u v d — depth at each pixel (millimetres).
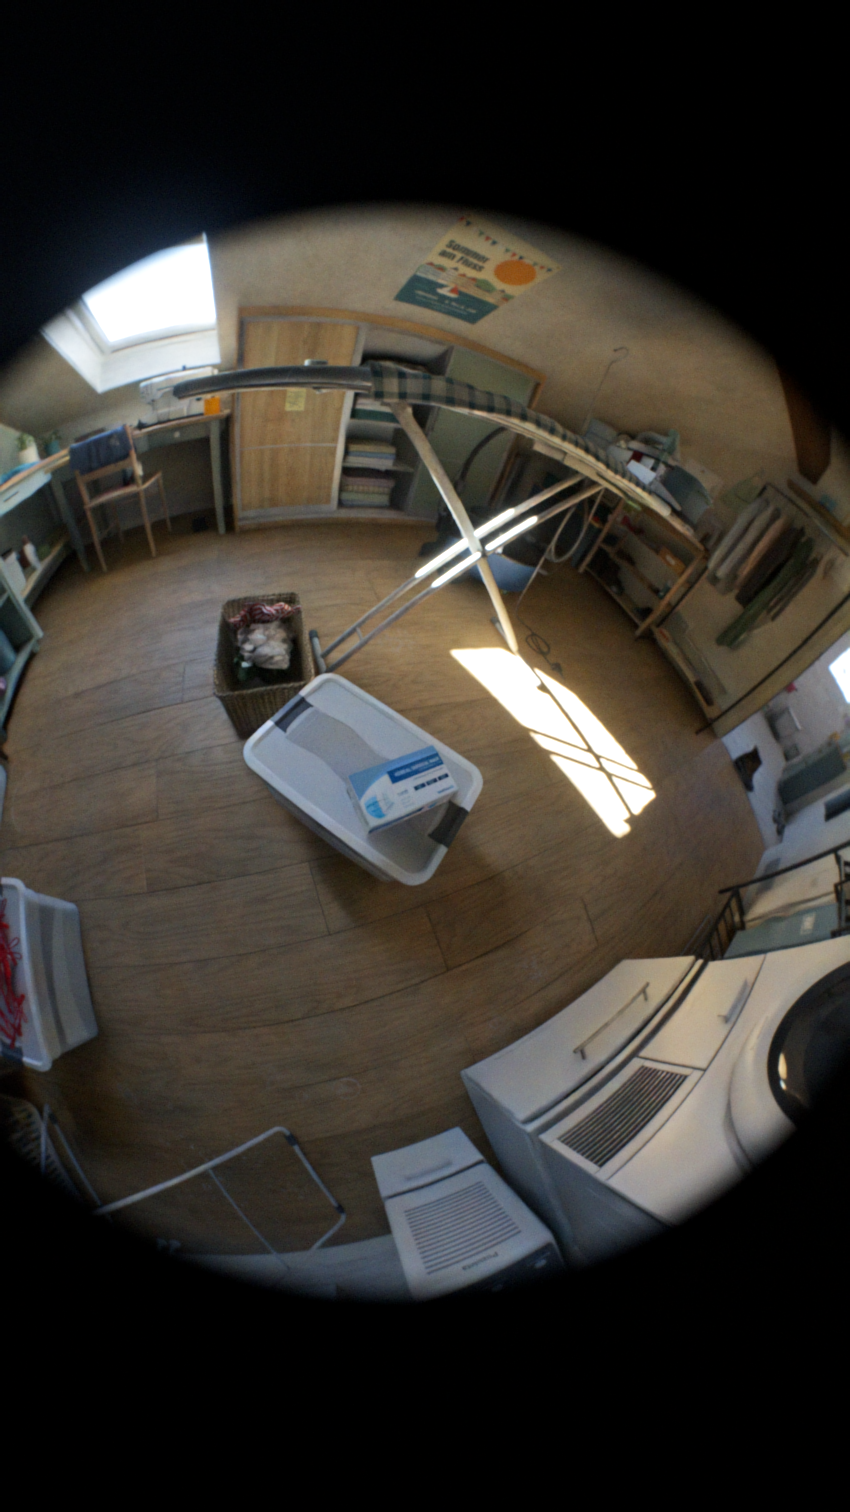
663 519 1424
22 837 533
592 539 1869
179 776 785
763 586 843
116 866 621
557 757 1083
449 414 1106
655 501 463
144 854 661
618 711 1313
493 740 1056
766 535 594
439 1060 560
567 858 899
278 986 597
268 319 409
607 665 1486
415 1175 265
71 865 570
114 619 1002
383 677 1091
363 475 1509
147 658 943
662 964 532
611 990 574
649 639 1797
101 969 472
